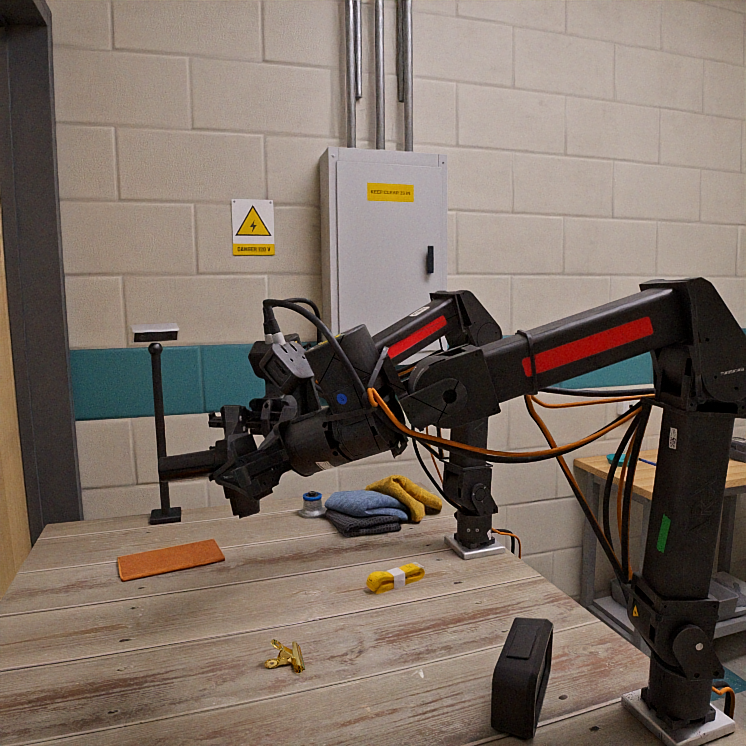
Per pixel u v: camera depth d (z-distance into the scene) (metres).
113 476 1.624
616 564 0.585
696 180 2.088
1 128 1.388
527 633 0.620
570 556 2.123
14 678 0.653
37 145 1.429
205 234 1.620
